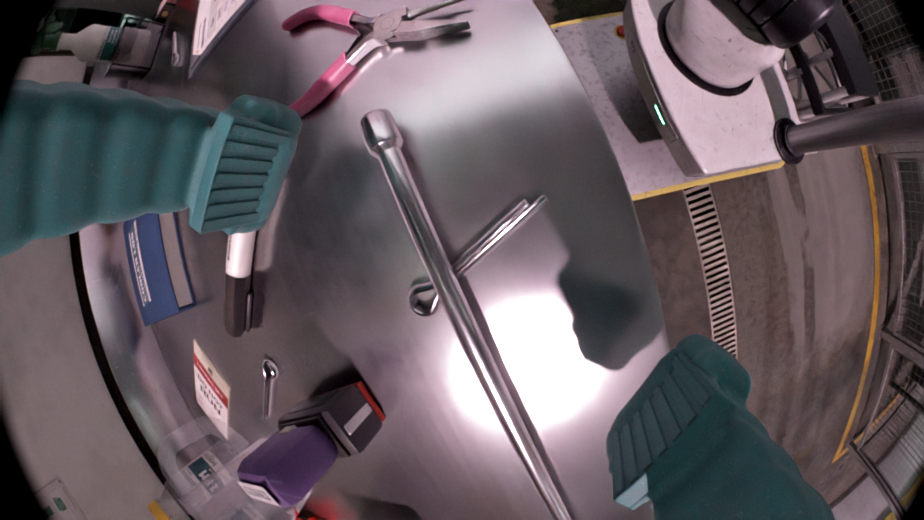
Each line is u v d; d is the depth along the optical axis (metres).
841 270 0.649
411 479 0.167
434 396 0.145
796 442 0.812
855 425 0.622
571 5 0.785
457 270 0.123
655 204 0.876
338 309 0.149
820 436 0.748
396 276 0.136
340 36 0.118
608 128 0.625
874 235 0.526
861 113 0.109
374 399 0.156
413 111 0.118
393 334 0.143
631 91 0.589
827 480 0.708
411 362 0.144
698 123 0.357
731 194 0.789
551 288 0.120
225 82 0.144
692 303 0.900
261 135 0.074
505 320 0.127
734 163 0.351
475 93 0.111
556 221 0.114
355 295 0.144
